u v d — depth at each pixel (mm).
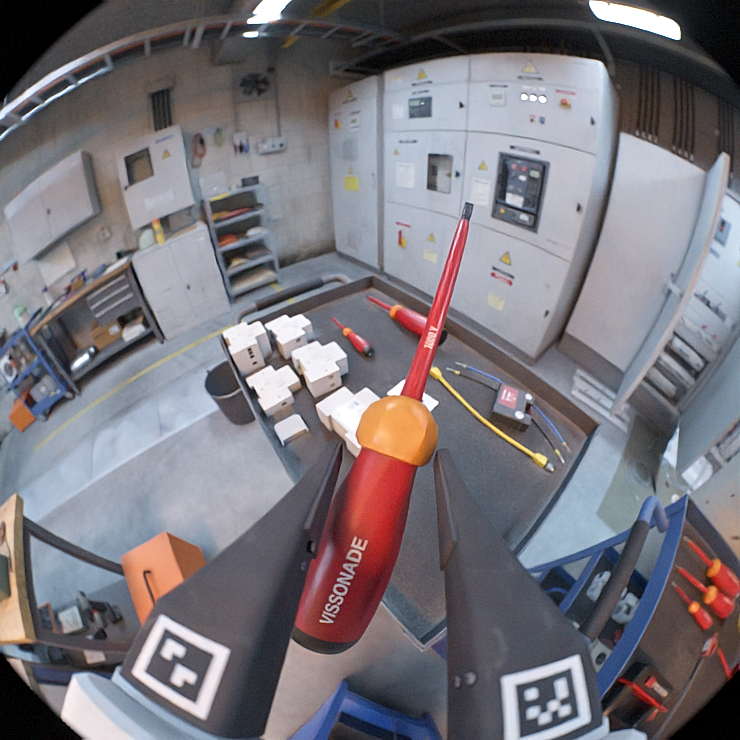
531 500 292
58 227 845
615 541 320
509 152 1032
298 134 1994
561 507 1022
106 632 347
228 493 1116
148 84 680
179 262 1696
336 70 1561
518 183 1102
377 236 2335
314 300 595
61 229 879
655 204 724
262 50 1062
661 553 172
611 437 1263
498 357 459
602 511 957
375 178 1937
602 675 85
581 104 545
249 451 1289
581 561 702
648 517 197
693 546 146
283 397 398
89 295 1267
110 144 883
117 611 440
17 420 1017
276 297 601
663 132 436
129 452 1205
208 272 1922
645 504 215
